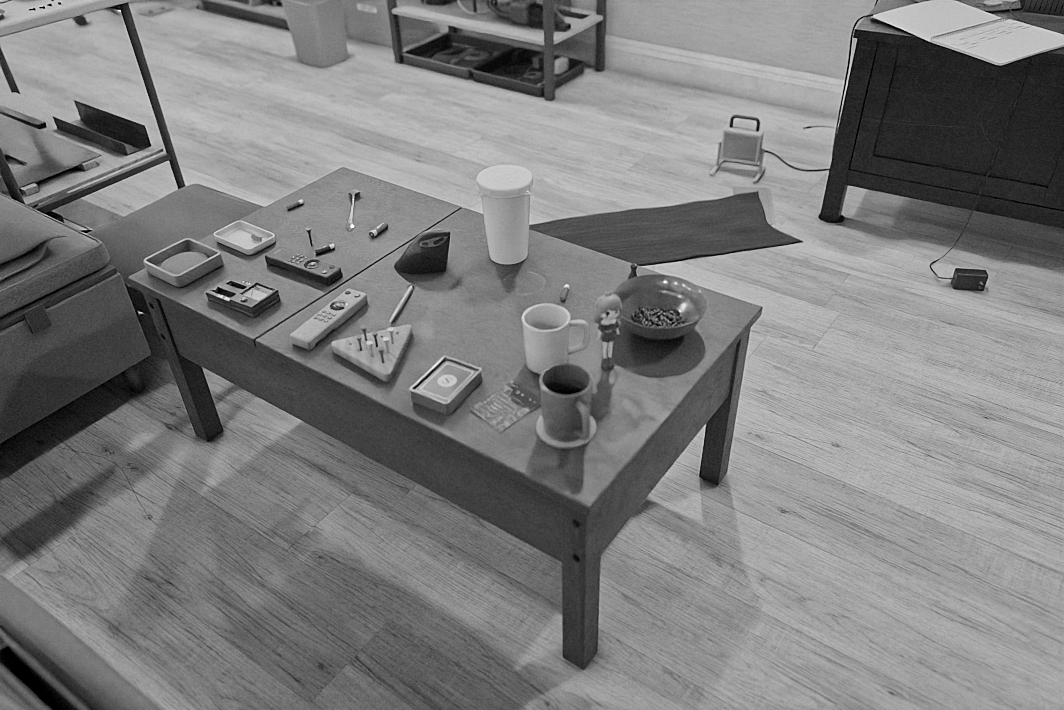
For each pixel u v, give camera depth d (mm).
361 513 1803
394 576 1674
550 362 1433
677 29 3545
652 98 3541
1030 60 2190
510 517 1391
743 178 2958
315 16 3766
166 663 1540
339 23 3880
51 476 1916
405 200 1960
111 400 2115
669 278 1570
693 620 1578
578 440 1319
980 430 1952
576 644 1468
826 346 2208
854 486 1828
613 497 1337
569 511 1273
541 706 1454
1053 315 2287
